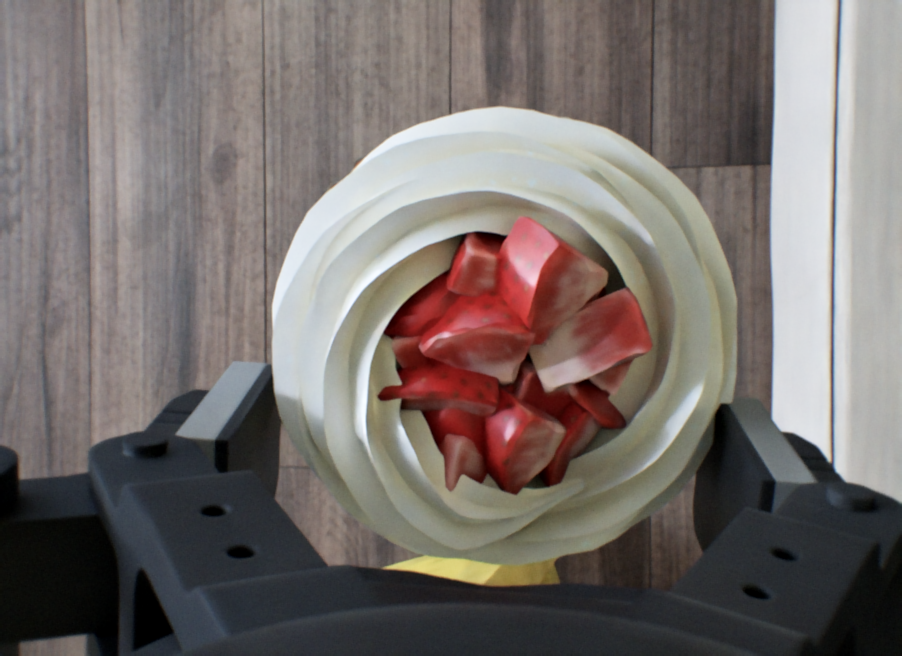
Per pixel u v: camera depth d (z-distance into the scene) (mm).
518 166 152
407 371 155
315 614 86
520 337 148
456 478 154
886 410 358
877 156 358
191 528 105
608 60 1120
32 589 130
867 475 360
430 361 155
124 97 1236
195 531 104
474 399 152
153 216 1231
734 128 1095
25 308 1267
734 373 170
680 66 1105
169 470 130
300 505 1199
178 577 96
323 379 152
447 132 159
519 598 108
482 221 152
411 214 151
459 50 1153
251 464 160
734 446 157
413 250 149
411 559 1063
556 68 1132
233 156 1210
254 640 51
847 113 360
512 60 1141
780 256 754
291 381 162
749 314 1094
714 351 163
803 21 550
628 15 1115
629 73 1116
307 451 166
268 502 111
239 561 99
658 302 158
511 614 50
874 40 358
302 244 160
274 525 106
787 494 142
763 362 1091
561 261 144
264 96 1202
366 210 154
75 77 1249
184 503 110
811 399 442
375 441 153
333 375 154
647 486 164
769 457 149
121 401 1243
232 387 163
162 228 1229
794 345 569
